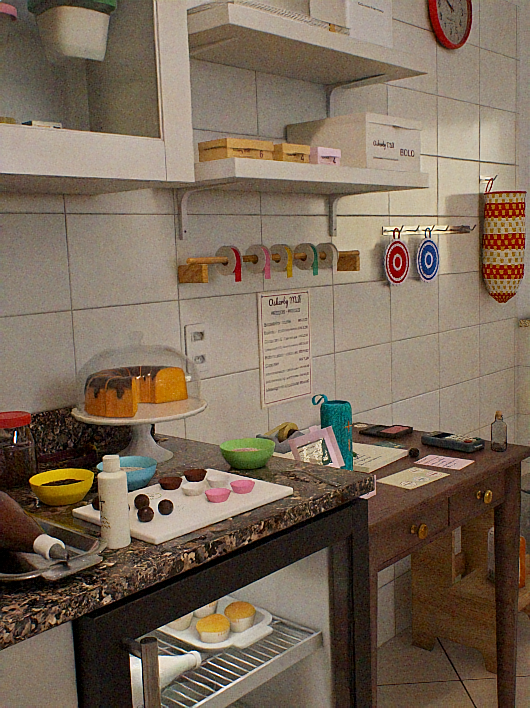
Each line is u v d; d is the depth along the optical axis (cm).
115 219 176.7
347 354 243.4
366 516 145.9
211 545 116.8
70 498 134.9
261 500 131.3
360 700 148.3
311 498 134.6
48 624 97.0
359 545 144.9
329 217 232.5
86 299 172.4
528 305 335.6
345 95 234.6
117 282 178.2
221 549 118.4
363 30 206.1
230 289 204.5
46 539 106.3
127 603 106.2
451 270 286.3
